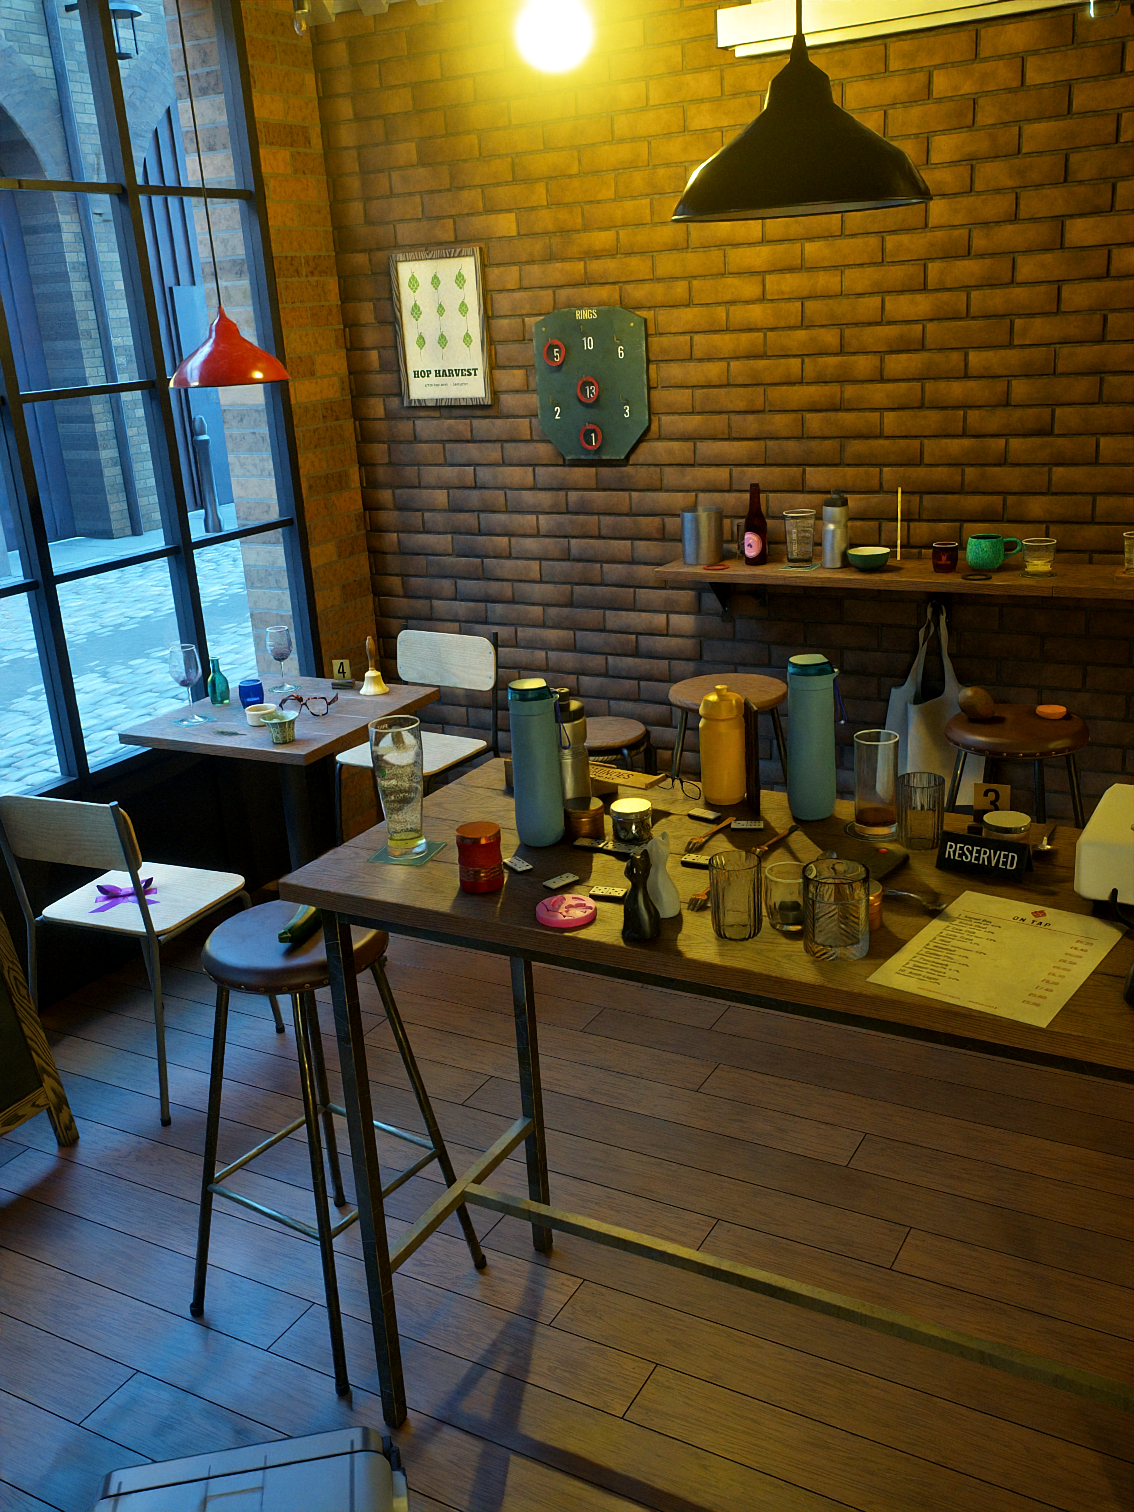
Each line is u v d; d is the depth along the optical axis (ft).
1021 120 11.426
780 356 12.983
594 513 14.437
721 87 12.521
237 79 13.654
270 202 14.126
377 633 16.311
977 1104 10.384
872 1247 8.942
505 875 6.612
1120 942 5.586
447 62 13.729
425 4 13.660
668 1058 11.256
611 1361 8.139
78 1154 10.513
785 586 13.623
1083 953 5.509
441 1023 12.033
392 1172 10.024
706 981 5.667
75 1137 10.695
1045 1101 10.373
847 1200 9.404
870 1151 9.909
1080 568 12.031
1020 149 11.502
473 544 15.273
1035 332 11.837
